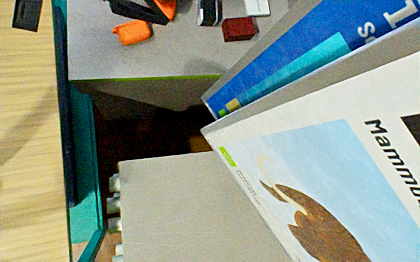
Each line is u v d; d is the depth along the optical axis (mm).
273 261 903
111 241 1560
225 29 931
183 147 1742
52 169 756
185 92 1134
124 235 803
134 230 812
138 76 864
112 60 851
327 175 370
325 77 272
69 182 1334
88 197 1433
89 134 1480
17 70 771
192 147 1757
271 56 417
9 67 768
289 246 714
